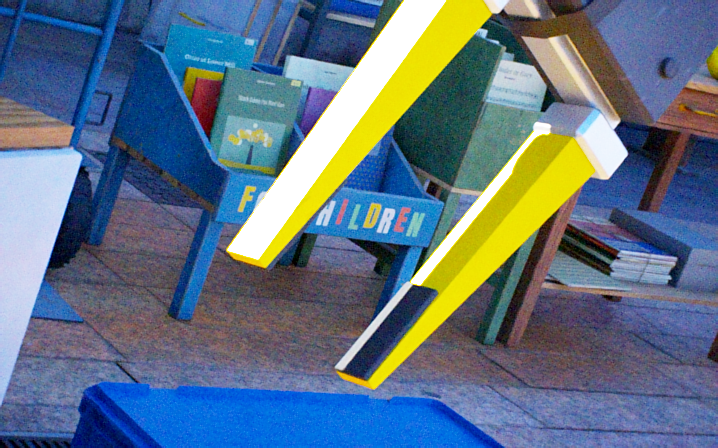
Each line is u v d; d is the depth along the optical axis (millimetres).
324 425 2382
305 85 3993
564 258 4402
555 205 478
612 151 485
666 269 4501
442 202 3858
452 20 438
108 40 3477
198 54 3898
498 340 4180
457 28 440
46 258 1670
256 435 2272
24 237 1626
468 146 3846
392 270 3913
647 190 4865
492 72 3812
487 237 464
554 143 478
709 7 487
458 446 2460
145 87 3827
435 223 3866
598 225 4587
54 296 3520
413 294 459
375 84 430
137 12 6917
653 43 475
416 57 433
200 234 3586
